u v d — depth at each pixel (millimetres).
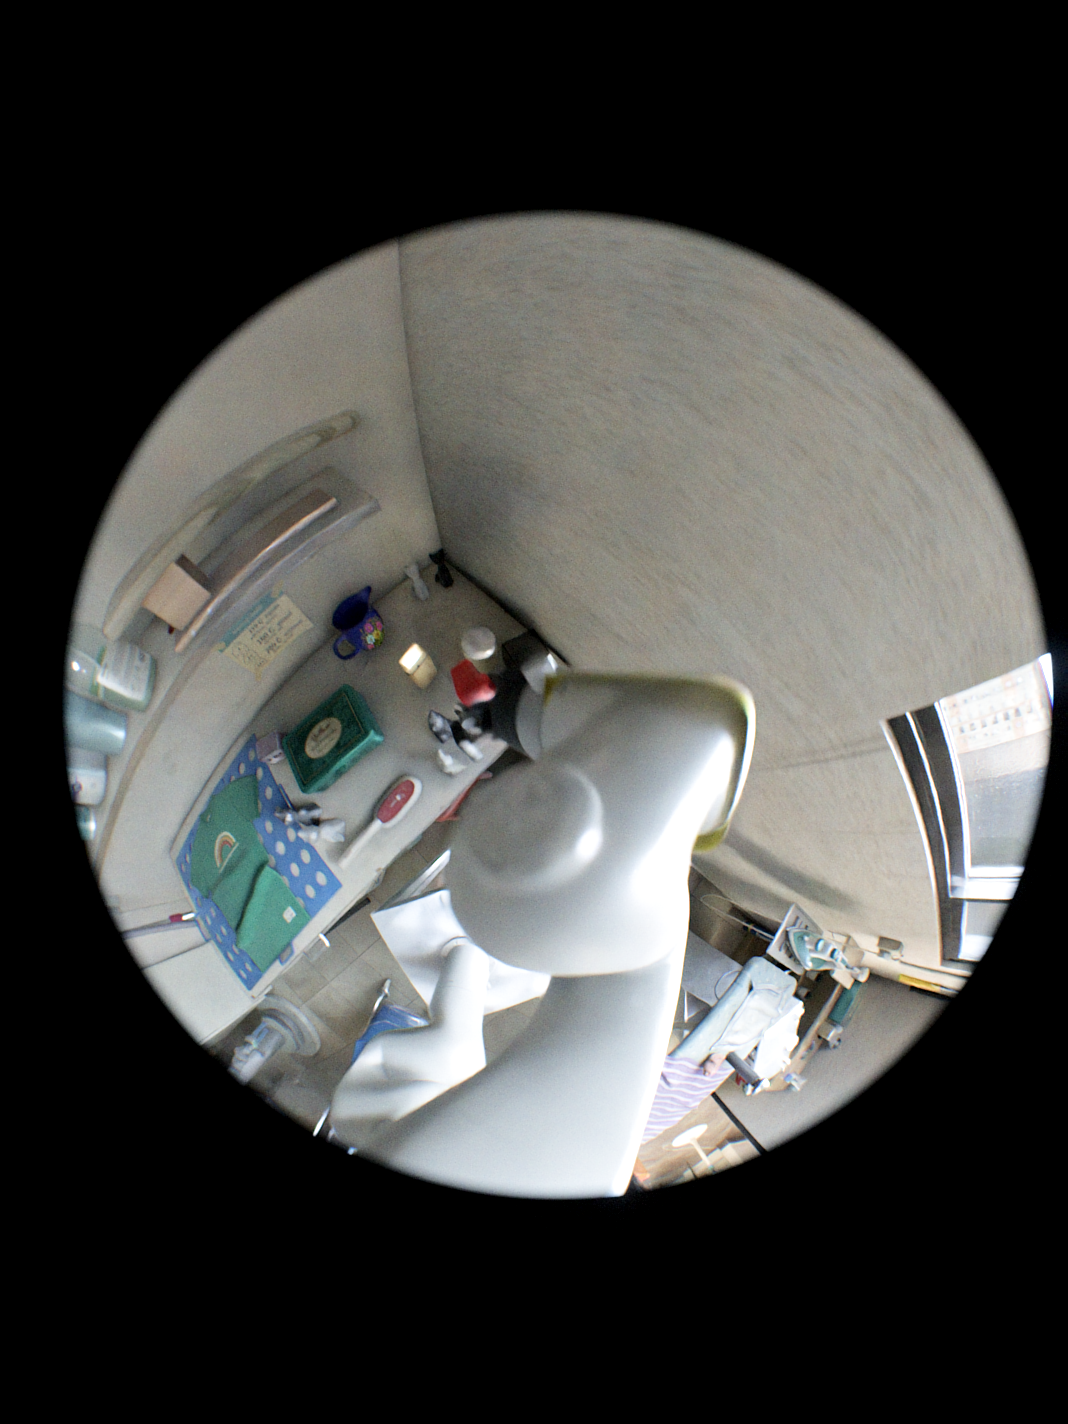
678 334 69
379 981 758
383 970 793
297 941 277
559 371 142
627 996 77
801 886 477
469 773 488
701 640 307
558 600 469
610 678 132
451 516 487
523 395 184
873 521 82
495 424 238
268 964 215
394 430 281
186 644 120
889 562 88
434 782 470
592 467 226
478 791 1224
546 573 433
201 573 121
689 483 177
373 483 344
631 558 294
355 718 421
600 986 85
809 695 226
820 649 186
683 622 309
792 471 107
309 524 196
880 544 87
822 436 71
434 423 282
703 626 290
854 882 289
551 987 95
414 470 387
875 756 178
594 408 165
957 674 67
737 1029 278
